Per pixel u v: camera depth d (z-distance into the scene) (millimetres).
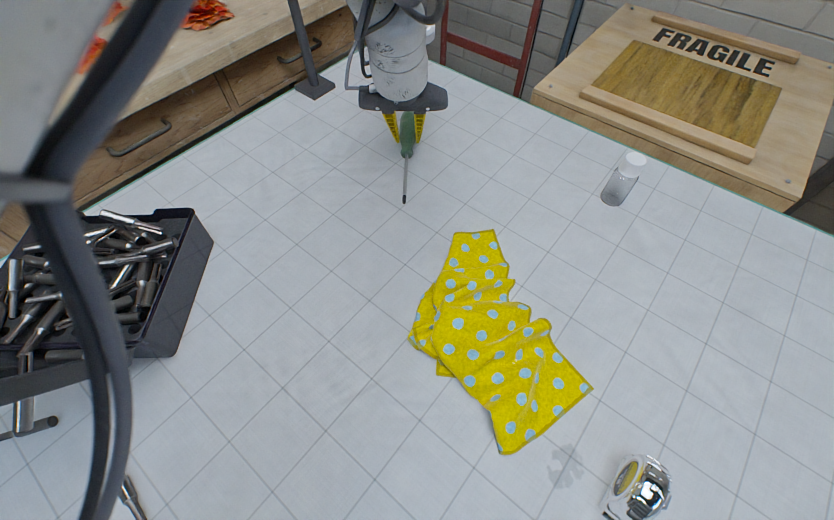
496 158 650
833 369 448
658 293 504
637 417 419
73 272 96
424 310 483
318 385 438
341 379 442
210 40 723
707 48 1062
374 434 409
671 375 444
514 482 385
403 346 464
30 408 324
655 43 1077
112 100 84
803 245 548
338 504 374
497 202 594
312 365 451
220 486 383
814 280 515
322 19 892
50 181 76
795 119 887
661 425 414
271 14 780
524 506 373
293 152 659
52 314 410
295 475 388
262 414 421
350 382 440
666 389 435
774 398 430
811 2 996
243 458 397
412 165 640
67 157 82
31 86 59
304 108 728
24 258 443
